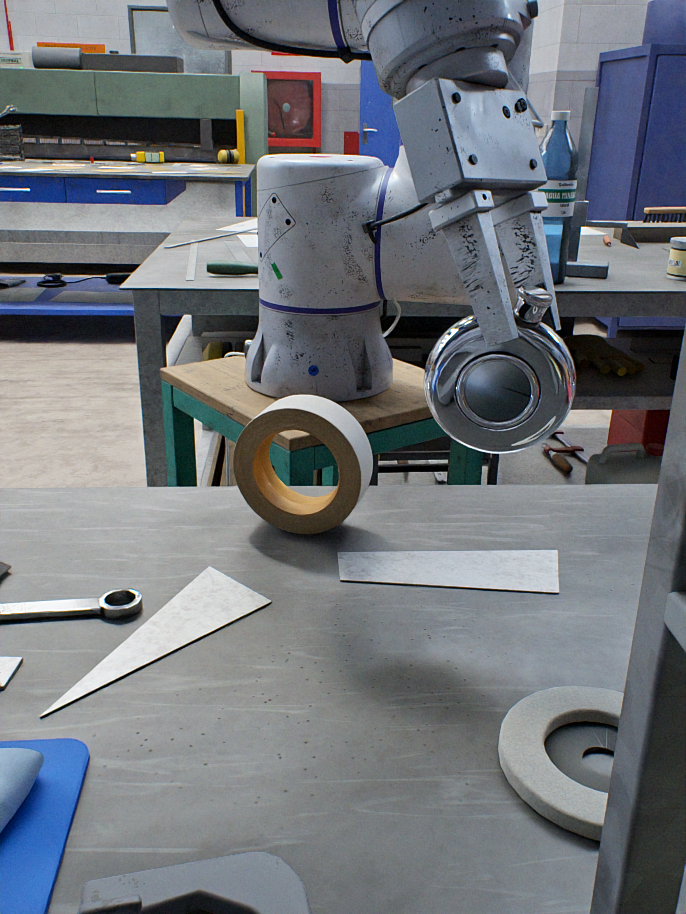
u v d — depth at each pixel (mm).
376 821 444
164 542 721
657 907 277
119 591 632
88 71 6458
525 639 598
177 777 470
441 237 984
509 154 545
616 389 1818
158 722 512
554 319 563
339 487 712
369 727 510
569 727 510
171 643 583
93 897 382
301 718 517
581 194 1767
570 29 5134
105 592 629
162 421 1740
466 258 531
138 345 1679
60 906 396
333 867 417
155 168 4764
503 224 574
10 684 543
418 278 1016
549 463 2632
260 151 6632
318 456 991
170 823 441
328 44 682
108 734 501
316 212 1008
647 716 250
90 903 374
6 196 4437
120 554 700
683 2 4540
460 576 674
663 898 275
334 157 1052
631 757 262
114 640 588
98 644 584
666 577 236
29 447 3338
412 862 421
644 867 270
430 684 549
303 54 688
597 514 787
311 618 617
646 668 250
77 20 8608
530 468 2592
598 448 2757
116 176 4400
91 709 522
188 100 6565
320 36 673
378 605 635
